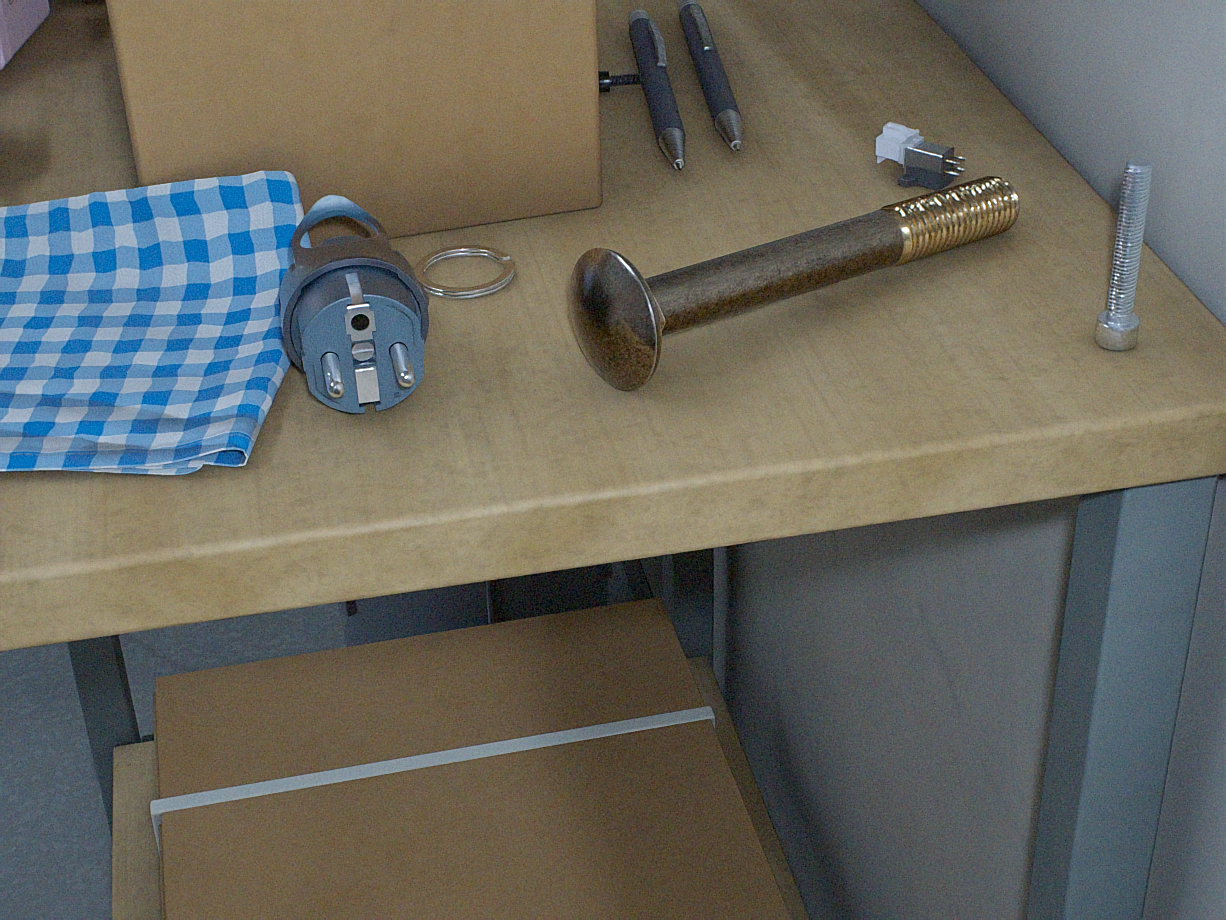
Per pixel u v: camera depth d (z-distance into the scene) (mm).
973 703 879
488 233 649
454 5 610
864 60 763
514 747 1175
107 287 614
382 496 523
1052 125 704
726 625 1398
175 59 595
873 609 1018
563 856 1100
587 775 1154
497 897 1075
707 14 808
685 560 1329
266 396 555
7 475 537
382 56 613
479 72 624
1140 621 603
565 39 626
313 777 1158
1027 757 819
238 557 509
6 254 625
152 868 1218
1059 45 688
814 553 1123
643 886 1079
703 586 1344
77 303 608
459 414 556
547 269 627
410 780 1155
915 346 580
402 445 543
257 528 512
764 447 537
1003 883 871
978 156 688
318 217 574
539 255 635
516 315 603
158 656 1737
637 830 1115
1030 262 622
